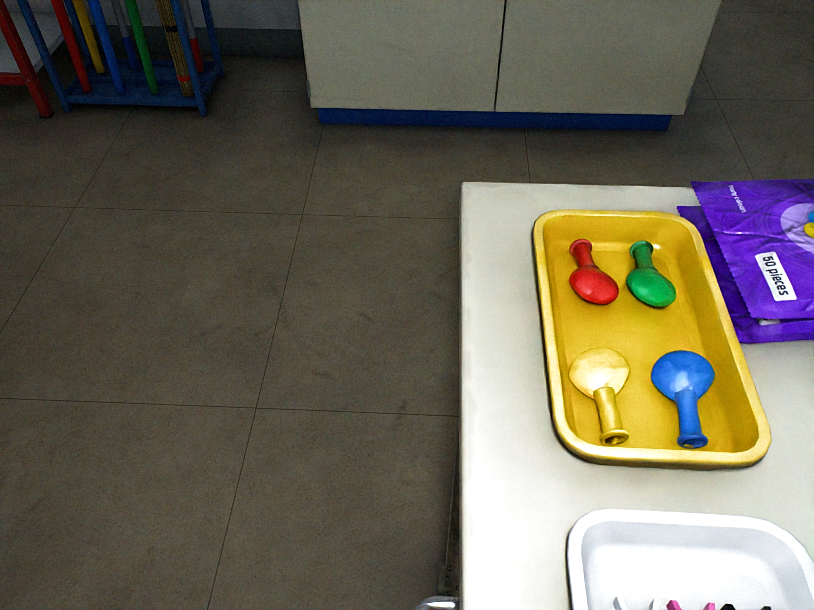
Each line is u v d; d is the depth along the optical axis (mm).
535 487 392
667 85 1866
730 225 495
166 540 1202
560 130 2044
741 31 2445
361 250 1699
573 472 399
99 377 1442
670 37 1769
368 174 1908
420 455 1309
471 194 573
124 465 1302
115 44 2358
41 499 1257
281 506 1242
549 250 516
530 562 363
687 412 404
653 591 349
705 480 395
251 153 1980
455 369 1447
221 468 1295
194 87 2042
